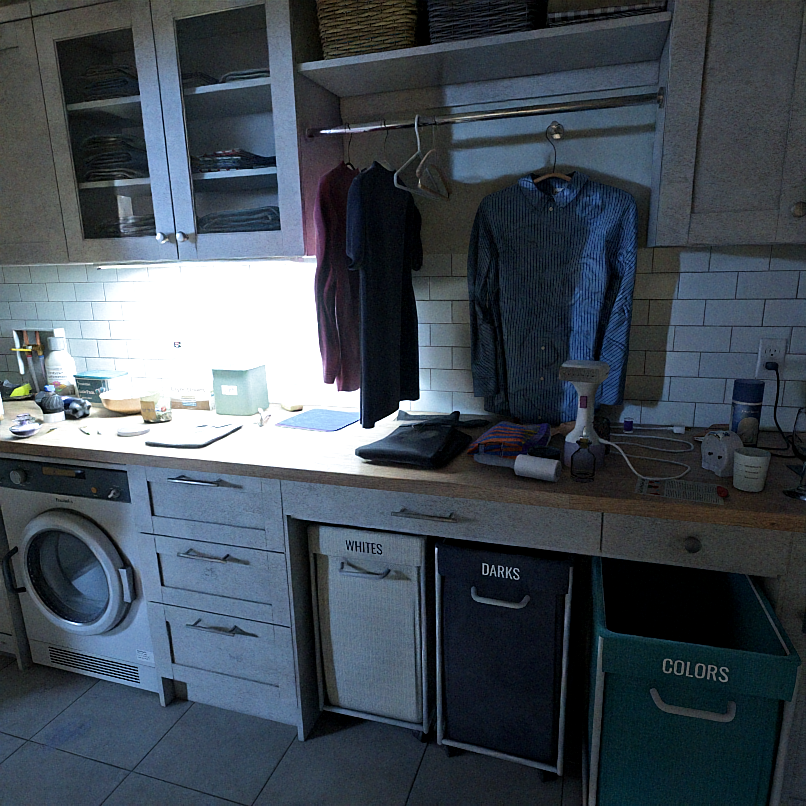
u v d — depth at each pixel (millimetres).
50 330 2478
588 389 1431
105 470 1852
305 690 1818
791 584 1270
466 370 2009
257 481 1646
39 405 2276
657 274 1756
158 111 1785
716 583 1570
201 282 2252
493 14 1564
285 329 2188
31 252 2066
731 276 1698
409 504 1513
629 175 1724
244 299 2212
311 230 1779
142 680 2041
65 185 1954
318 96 1775
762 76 1313
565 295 1776
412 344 1914
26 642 2194
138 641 1997
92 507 1914
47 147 1941
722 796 1194
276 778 1702
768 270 1666
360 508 1562
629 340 1825
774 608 1302
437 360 2033
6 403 2391
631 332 1817
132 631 1995
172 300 2313
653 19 1361
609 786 1262
